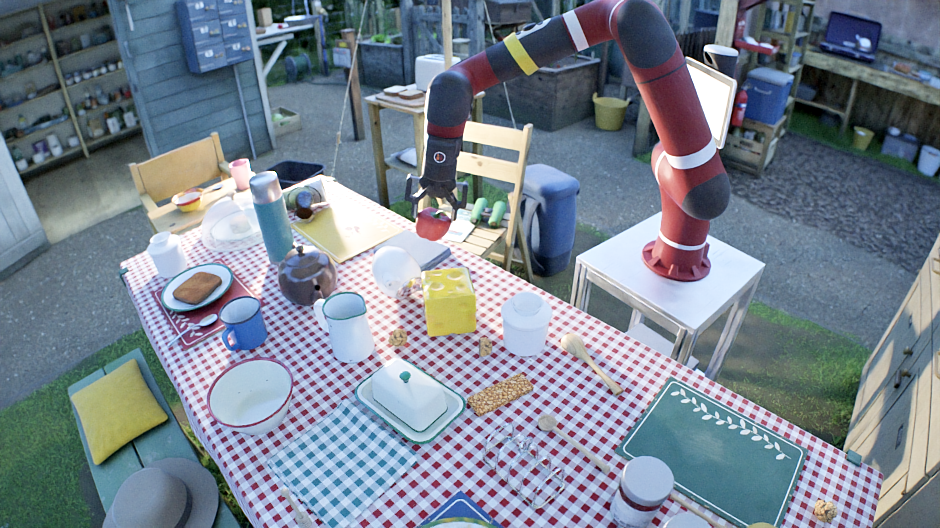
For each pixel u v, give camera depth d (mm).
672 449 736
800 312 2091
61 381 1777
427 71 2452
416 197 1069
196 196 1557
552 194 2090
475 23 4140
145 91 2947
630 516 603
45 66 3796
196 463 1028
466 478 719
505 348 955
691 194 940
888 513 771
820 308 2107
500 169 1800
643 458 620
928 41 3457
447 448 767
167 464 1009
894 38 3692
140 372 1247
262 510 664
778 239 2645
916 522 720
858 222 2829
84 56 4071
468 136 1828
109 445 1017
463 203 1075
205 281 1120
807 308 2112
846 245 2585
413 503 684
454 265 1193
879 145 4212
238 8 2931
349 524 653
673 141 867
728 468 695
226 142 3606
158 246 1135
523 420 810
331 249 1258
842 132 4139
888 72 3497
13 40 3431
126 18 2616
